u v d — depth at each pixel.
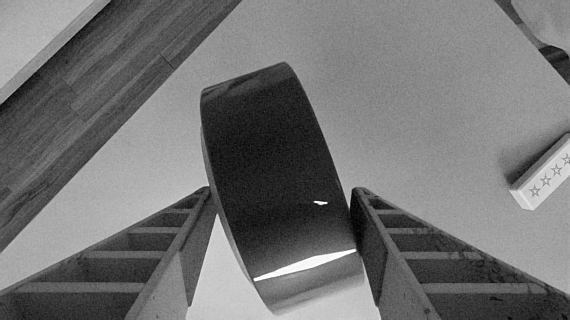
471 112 0.450
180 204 0.109
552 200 0.464
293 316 0.467
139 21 1.299
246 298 0.463
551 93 0.451
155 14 1.299
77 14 1.065
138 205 0.447
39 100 1.313
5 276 0.450
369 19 0.435
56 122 1.323
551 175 0.431
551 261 0.471
